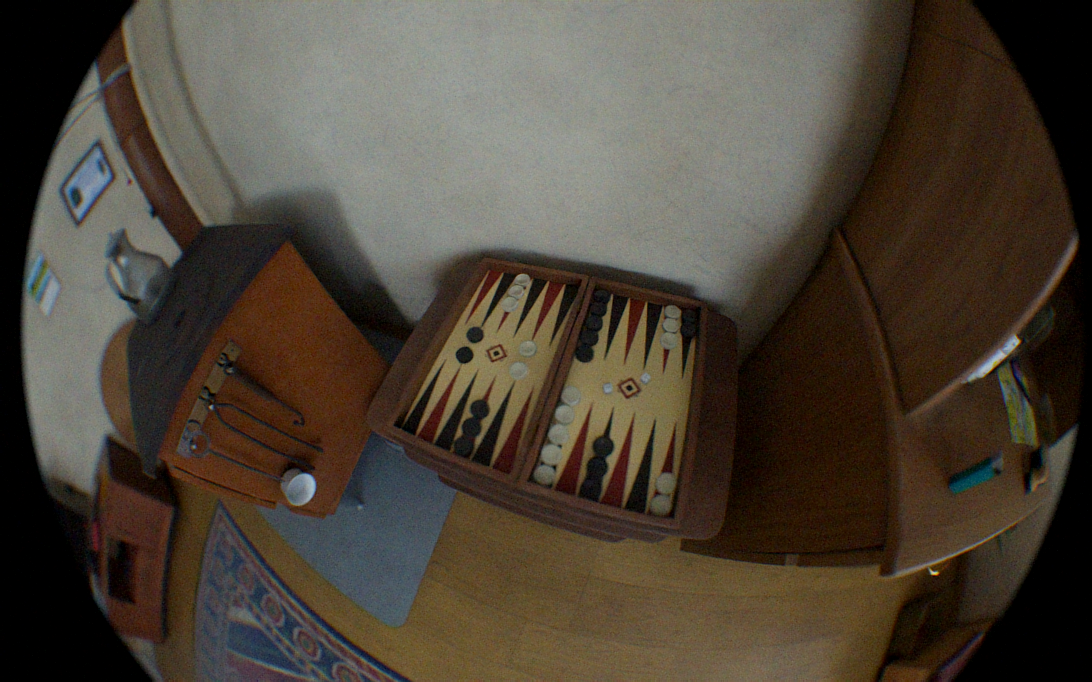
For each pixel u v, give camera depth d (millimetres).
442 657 533
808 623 457
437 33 278
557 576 706
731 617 557
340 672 415
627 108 324
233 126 445
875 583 437
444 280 777
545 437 403
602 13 227
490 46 291
